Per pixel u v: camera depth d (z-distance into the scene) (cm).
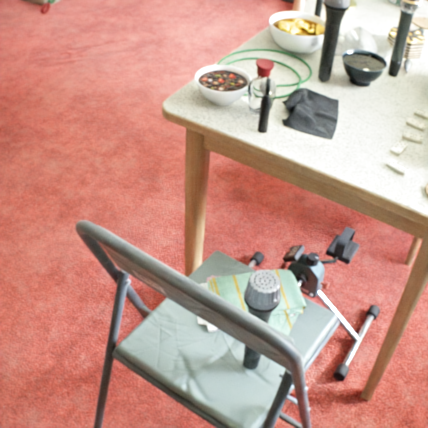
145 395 161.8
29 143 247.1
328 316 126.5
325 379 168.6
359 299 192.2
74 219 213.5
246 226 215.6
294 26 158.1
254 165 137.2
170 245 206.4
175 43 323.8
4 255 198.1
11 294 185.6
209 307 84.2
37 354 169.4
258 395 111.1
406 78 152.7
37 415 154.4
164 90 284.4
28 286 188.6
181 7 363.5
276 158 123.6
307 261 168.0
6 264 195.1
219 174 237.5
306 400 104.9
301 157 122.6
